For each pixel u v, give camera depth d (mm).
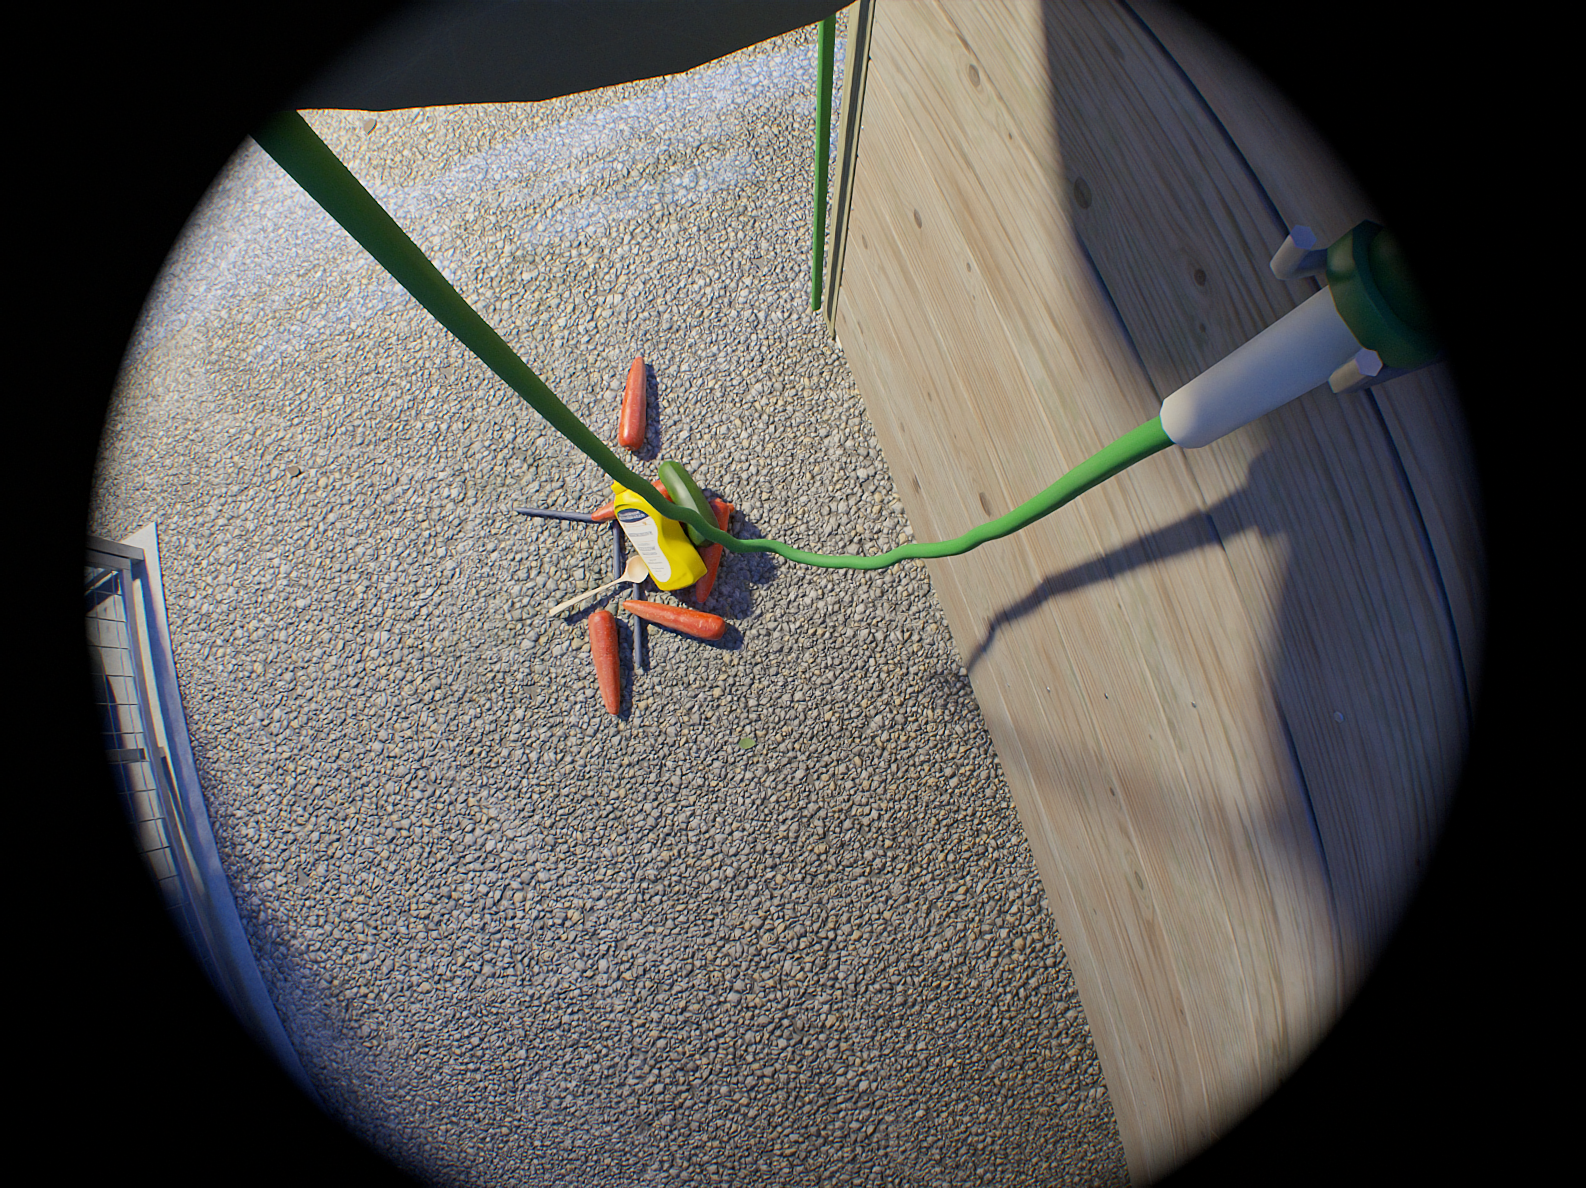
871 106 522
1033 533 528
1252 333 243
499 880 883
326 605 936
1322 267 157
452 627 931
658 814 895
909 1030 852
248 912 873
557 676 921
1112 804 543
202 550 950
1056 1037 848
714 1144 831
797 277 998
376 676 922
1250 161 206
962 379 561
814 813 894
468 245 1014
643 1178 823
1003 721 789
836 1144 830
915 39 403
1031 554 546
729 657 922
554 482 958
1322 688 266
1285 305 221
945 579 831
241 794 898
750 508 951
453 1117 833
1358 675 242
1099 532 424
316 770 904
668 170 1028
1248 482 276
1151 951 543
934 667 918
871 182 594
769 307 992
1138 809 494
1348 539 229
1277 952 343
